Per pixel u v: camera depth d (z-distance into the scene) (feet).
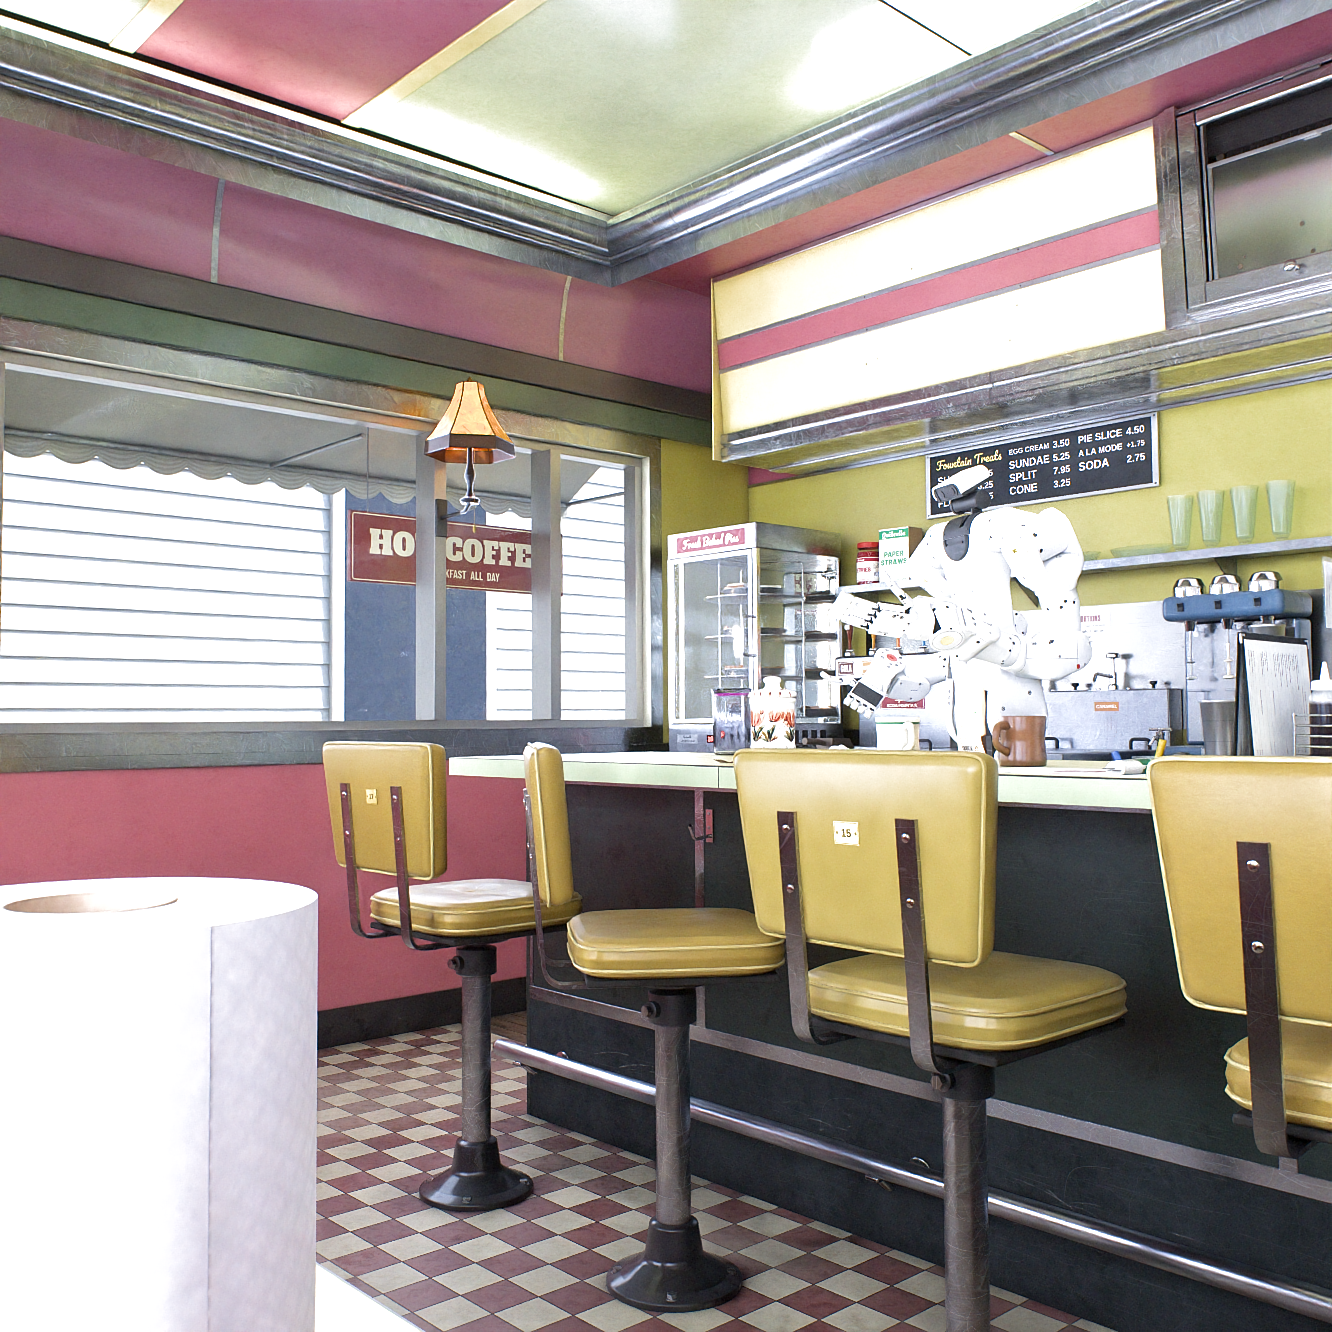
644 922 7.814
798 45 11.872
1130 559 13.268
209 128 11.815
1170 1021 7.043
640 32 11.668
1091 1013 6.008
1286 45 10.840
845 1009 6.174
